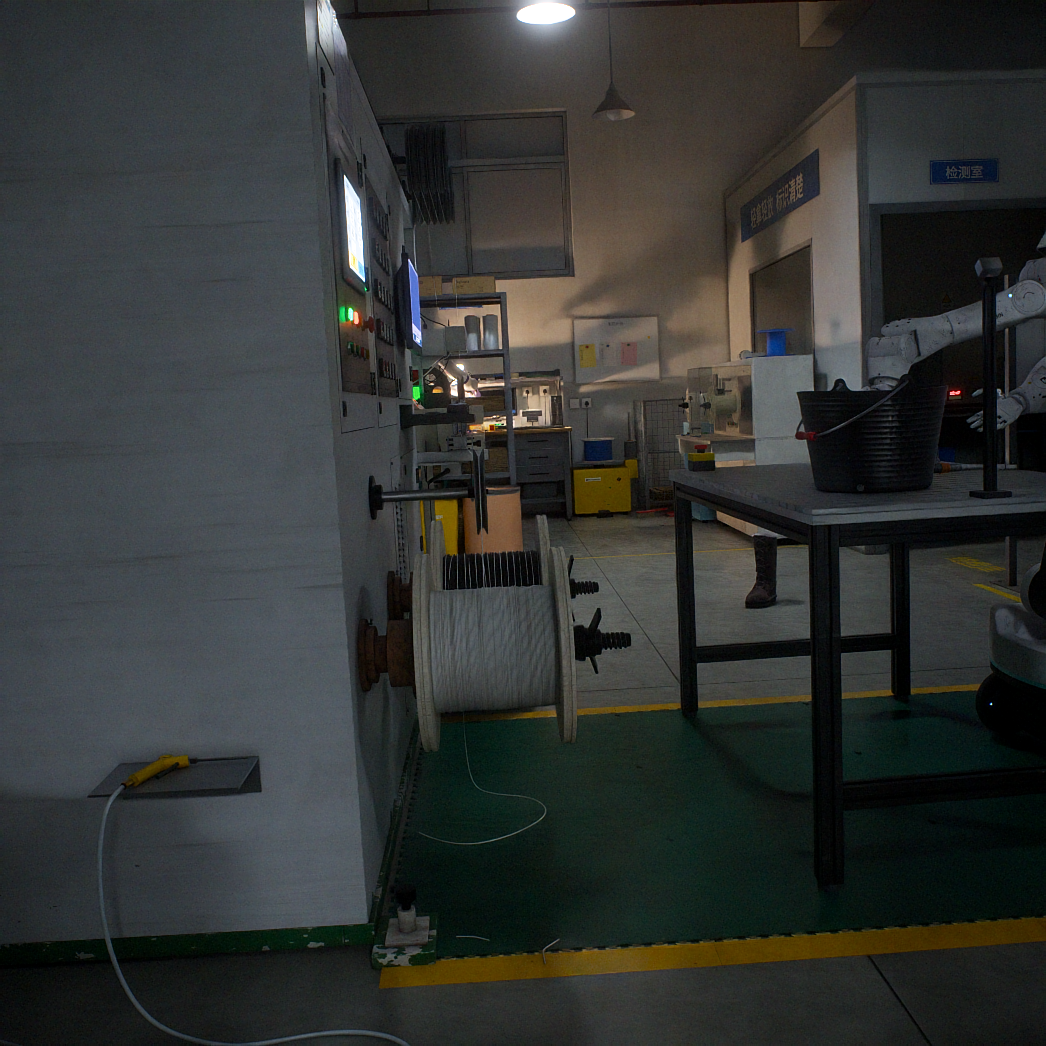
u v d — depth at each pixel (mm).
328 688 2014
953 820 2533
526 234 9947
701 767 2992
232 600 1990
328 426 1962
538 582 2769
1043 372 3166
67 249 1911
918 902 2140
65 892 2040
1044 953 1928
